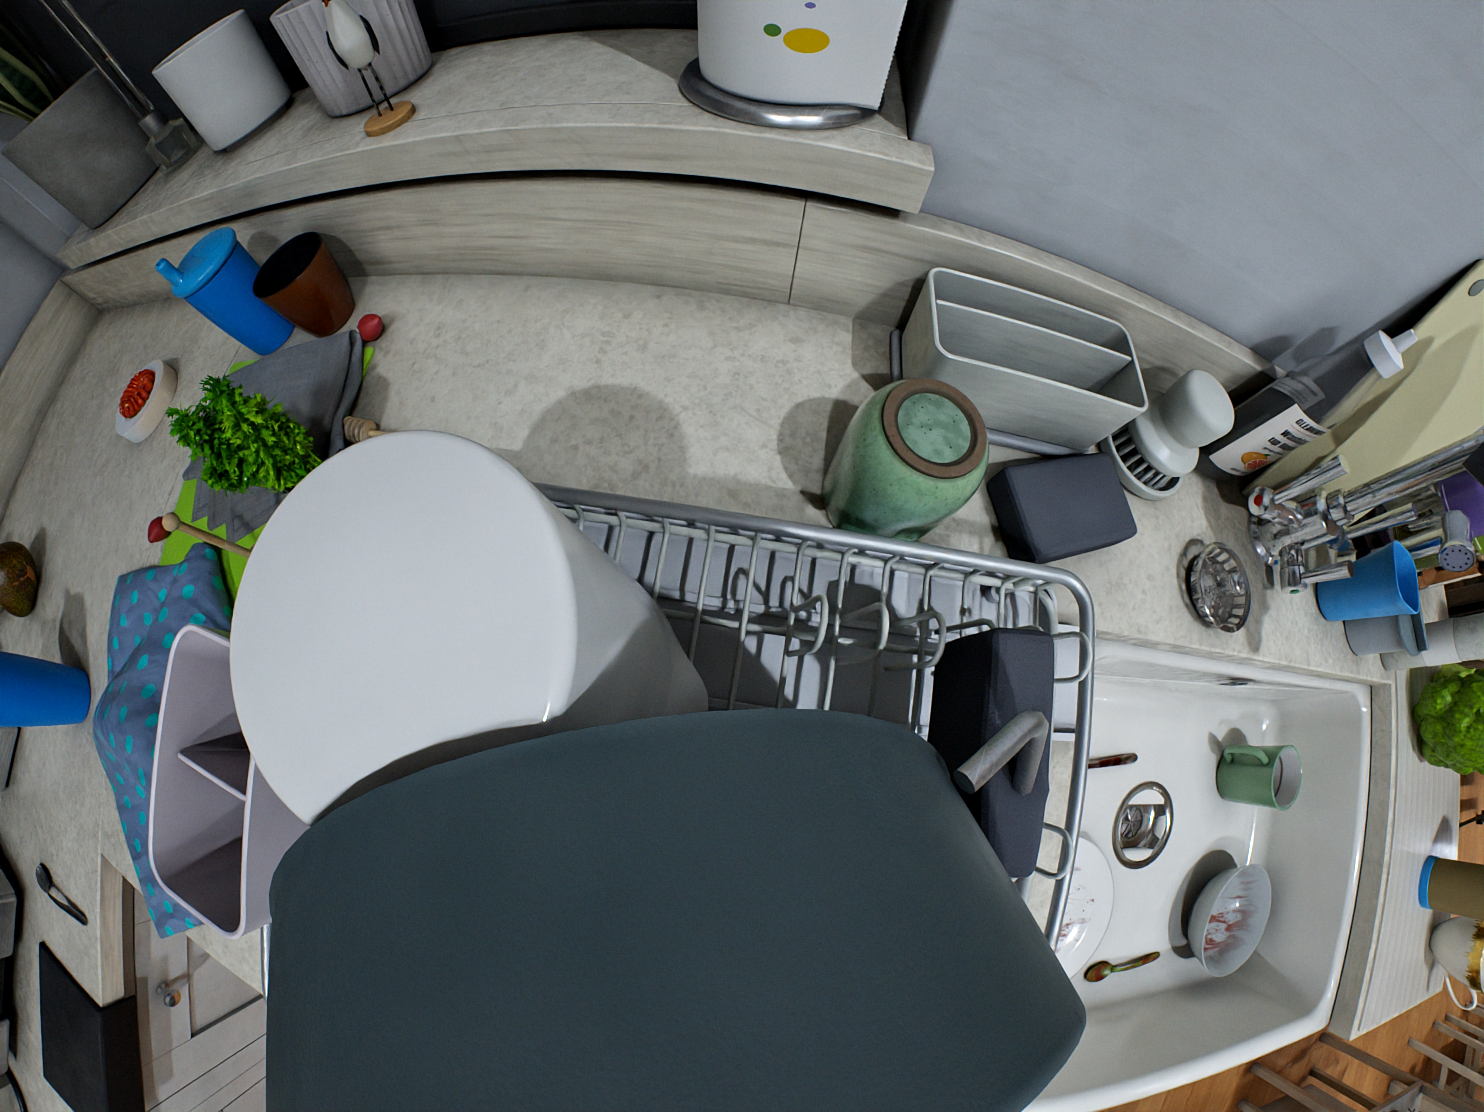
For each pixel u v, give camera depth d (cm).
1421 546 21.5
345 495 10.4
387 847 7.0
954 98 19.6
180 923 21.4
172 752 13.3
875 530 28.0
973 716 18.4
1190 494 33.3
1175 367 29.9
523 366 35.4
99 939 19.3
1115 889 41.0
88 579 29.9
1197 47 11.0
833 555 27.7
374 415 34.4
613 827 7.4
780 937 6.1
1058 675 28.5
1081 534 28.7
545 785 7.9
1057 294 28.5
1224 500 33.2
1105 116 17.0
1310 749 36.8
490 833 7.1
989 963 6.4
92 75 16.2
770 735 9.7
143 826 23.5
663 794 8.0
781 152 23.5
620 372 35.2
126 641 27.6
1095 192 21.7
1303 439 23.9
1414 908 18.9
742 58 19.9
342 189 27.4
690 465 33.1
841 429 34.0
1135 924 39.3
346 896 6.4
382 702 9.1
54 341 35.4
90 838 22.3
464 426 34.0
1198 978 34.5
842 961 5.9
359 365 34.4
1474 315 10.6
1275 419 24.3
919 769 11.2
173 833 12.6
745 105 22.2
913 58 22.7
